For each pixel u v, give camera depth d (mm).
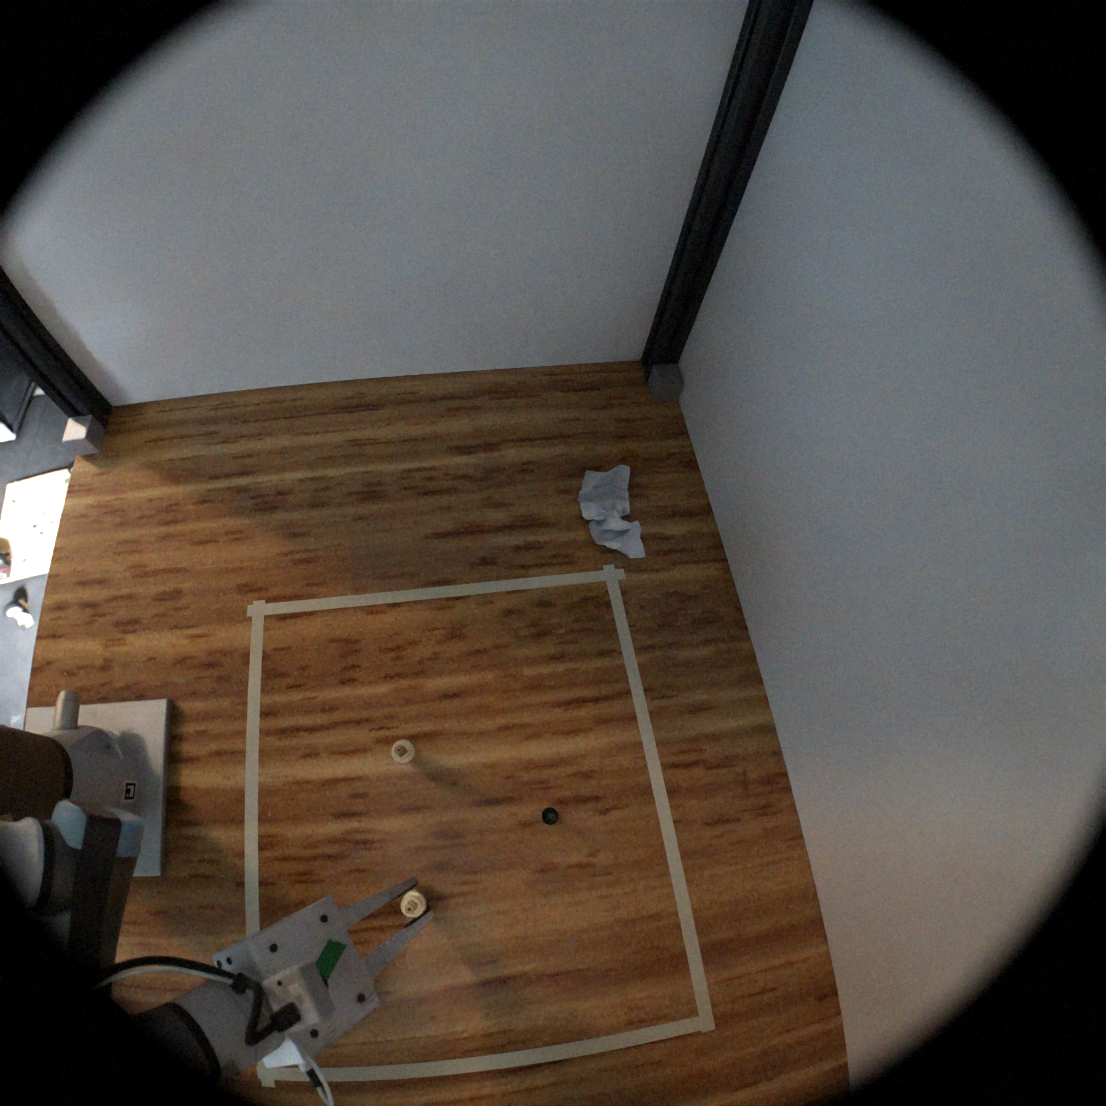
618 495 710
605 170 542
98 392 691
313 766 554
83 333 605
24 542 1335
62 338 603
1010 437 290
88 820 299
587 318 728
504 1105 434
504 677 607
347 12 376
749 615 643
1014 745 300
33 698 553
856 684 456
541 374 794
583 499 703
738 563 658
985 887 316
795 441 515
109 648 586
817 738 521
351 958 383
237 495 680
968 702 337
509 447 737
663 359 777
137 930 469
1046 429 266
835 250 420
